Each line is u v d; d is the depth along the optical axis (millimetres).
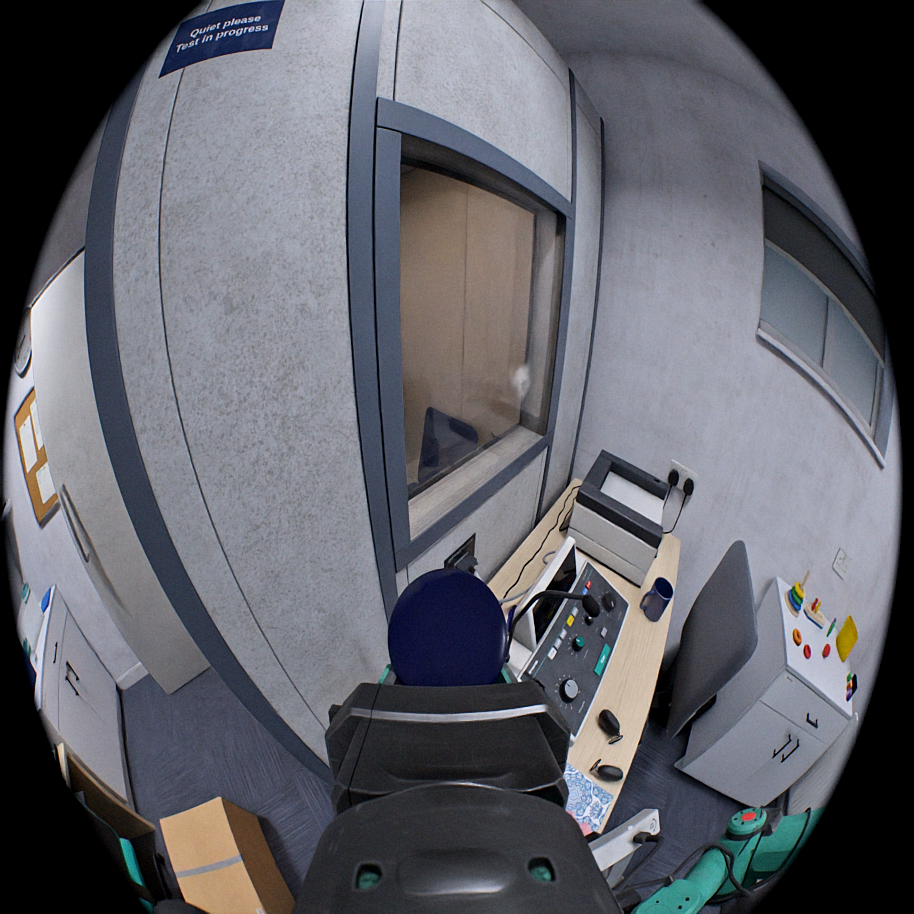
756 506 703
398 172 286
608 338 1047
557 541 1030
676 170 547
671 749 924
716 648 499
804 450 462
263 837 625
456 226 1203
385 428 427
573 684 569
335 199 252
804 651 333
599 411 1185
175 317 167
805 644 351
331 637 474
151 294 135
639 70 392
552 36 463
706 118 313
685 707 526
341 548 437
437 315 1490
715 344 707
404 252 1500
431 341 1586
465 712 109
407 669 170
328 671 491
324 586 431
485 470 773
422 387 1767
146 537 187
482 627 187
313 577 409
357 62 167
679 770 821
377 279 332
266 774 868
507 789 67
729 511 815
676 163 531
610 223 850
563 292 722
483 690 125
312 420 338
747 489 729
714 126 306
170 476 207
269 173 182
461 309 1364
